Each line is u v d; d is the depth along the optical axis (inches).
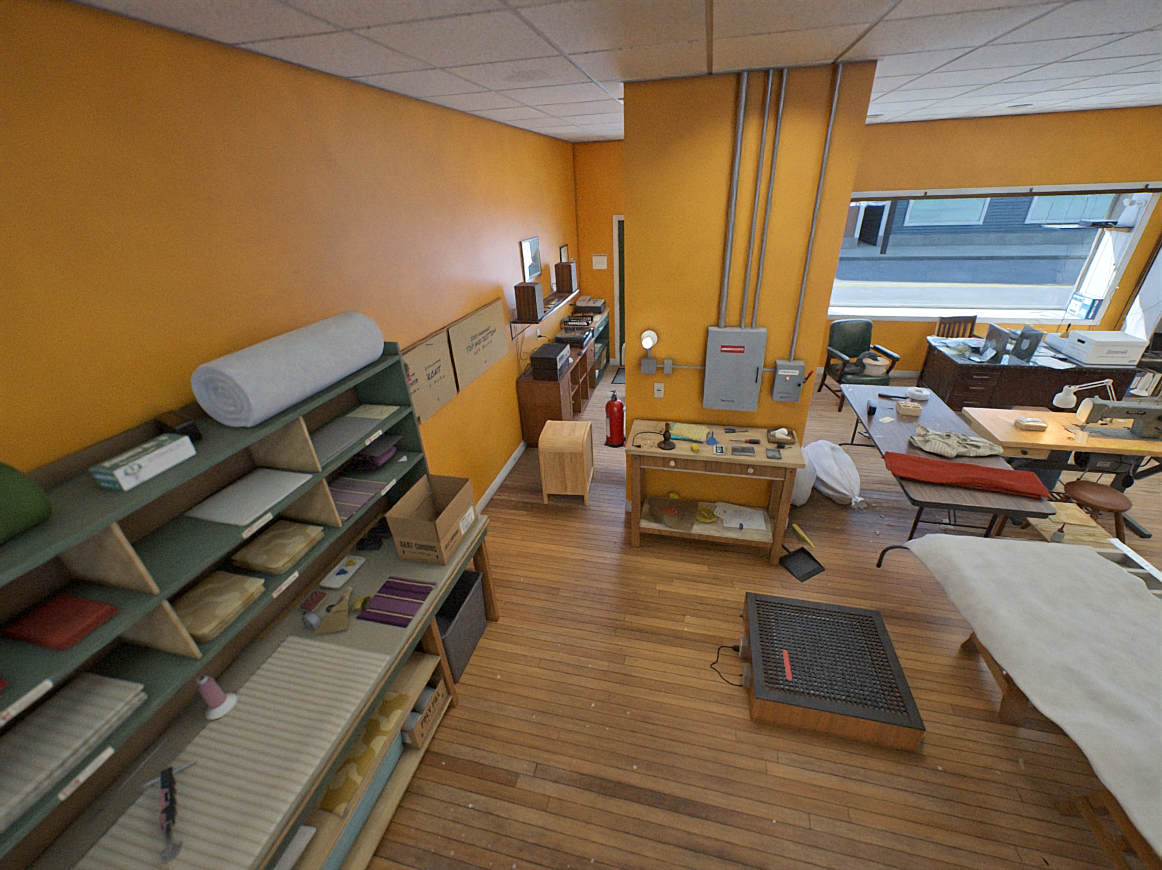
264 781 57.38
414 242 111.07
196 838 52.55
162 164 59.10
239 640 73.52
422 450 97.78
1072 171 193.29
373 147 95.51
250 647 74.75
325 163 83.95
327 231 85.43
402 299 108.11
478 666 105.83
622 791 83.01
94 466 49.36
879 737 87.20
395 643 74.41
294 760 59.17
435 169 117.46
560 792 83.23
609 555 136.05
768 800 81.03
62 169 50.06
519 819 79.88
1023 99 148.94
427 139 113.32
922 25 69.93
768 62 88.15
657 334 124.34
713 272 114.02
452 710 97.07
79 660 44.15
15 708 40.10
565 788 83.75
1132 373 171.80
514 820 79.79
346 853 72.56
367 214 95.14
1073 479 160.92
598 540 141.98
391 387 91.88
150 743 62.03
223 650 71.05
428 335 119.46
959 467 116.76
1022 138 192.06
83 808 55.43
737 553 134.87
